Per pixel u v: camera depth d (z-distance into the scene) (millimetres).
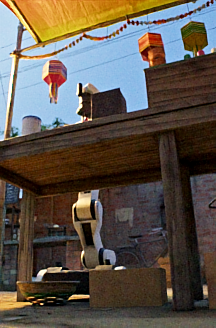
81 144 1387
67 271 1881
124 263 6159
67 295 1553
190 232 1646
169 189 1204
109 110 1430
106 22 2453
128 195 6623
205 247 5711
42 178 2034
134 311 1122
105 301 1381
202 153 1725
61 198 7185
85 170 1918
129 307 1310
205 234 5791
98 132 1377
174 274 1090
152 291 1339
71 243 4821
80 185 2066
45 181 2094
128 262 6136
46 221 7122
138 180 1932
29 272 1945
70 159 1744
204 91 1262
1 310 1248
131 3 2365
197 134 1495
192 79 1301
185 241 1116
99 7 2398
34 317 989
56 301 1522
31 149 1482
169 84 1333
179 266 1093
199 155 1747
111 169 1916
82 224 2125
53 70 2398
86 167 1870
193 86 1288
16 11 2440
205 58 1313
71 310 1243
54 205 7190
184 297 1051
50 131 1463
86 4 2384
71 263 4708
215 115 1208
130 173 1967
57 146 1431
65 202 7115
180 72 1334
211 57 1304
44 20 2522
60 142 1433
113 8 2417
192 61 1331
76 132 1420
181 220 1147
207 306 1146
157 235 6116
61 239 4872
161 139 1288
